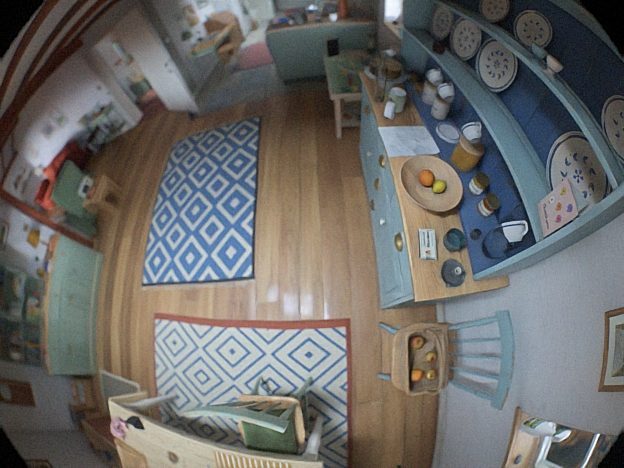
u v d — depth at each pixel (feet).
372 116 4.143
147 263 6.481
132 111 9.536
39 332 3.249
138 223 7.179
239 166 7.259
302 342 5.167
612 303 0.564
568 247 1.273
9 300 2.162
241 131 7.920
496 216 2.616
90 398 4.482
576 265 1.145
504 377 1.926
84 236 7.029
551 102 1.040
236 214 6.601
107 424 3.914
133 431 2.432
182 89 7.576
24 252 3.290
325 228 6.110
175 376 5.104
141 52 5.468
